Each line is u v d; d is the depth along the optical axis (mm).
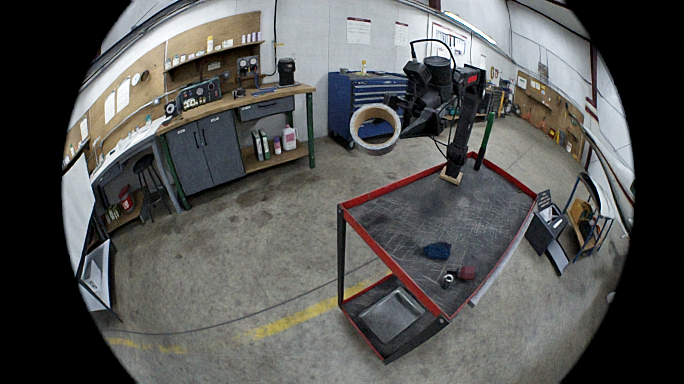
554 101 4633
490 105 4483
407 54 3102
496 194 762
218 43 1631
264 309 1162
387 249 556
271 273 1391
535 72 4950
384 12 2427
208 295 1157
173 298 1036
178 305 1007
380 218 649
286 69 1870
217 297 1163
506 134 4171
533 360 512
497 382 552
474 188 789
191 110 1582
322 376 839
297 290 1304
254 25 1739
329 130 3178
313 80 2600
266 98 1724
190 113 1492
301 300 1247
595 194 980
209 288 1204
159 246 1384
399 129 387
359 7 2219
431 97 419
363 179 2337
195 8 1081
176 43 1252
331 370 877
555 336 550
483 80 563
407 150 2940
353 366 903
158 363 399
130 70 873
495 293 1215
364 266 1484
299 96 2628
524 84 5686
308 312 1183
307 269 1444
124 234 1327
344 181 2296
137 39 595
